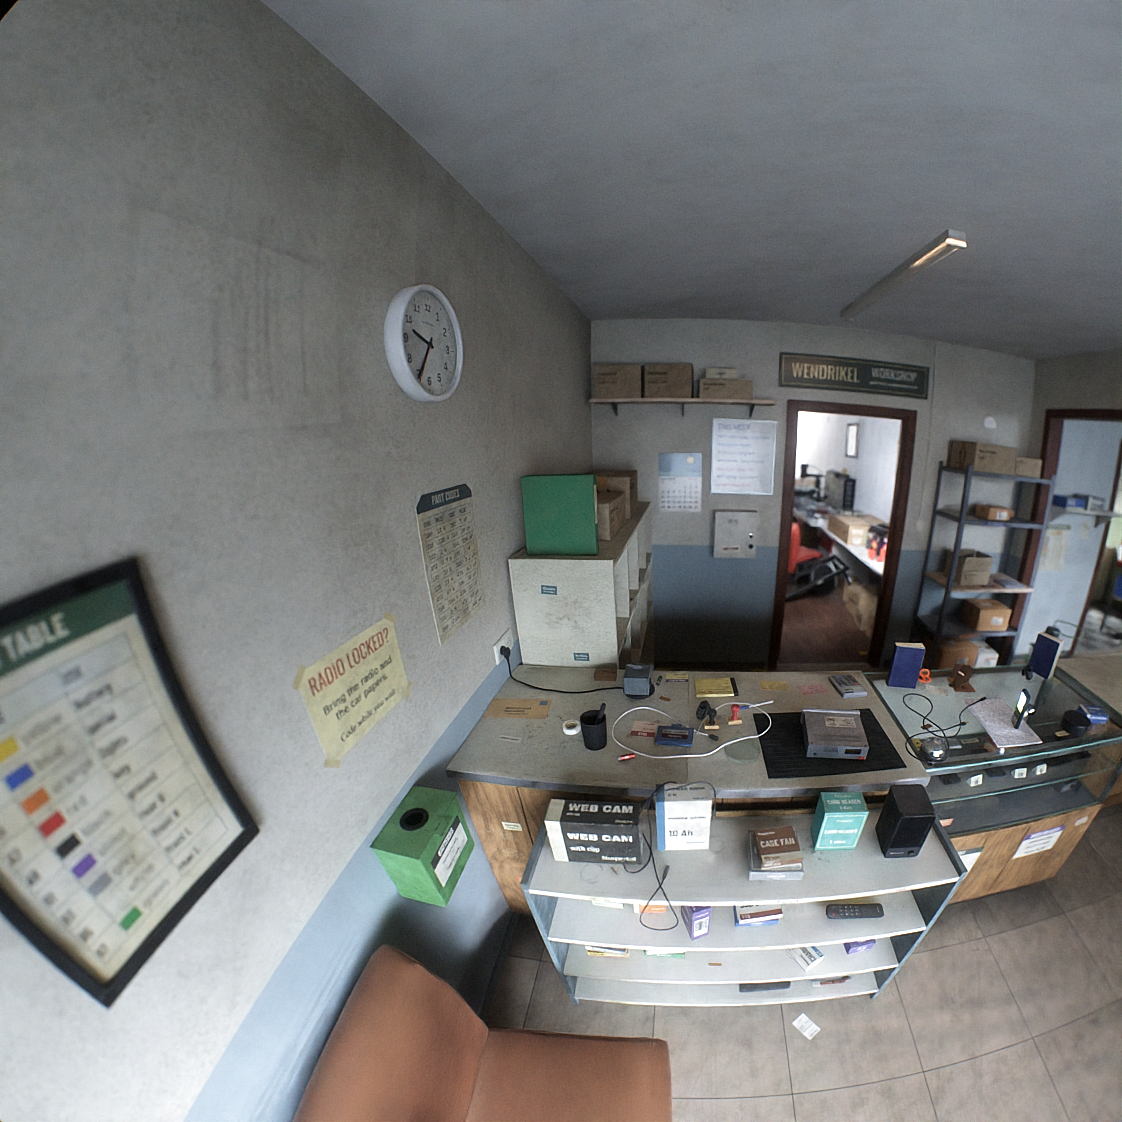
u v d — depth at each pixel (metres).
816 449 7.847
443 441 1.075
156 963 0.219
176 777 0.337
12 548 0.160
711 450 2.893
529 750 1.176
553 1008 1.078
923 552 3.093
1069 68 0.349
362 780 0.733
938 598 3.213
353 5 0.276
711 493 2.989
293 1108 0.286
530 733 1.251
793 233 1.329
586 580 1.539
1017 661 3.368
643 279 1.878
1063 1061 0.678
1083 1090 0.558
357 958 0.588
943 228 1.110
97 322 0.215
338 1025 0.430
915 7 0.342
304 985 0.439
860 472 5.727
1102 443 2.743
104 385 0.245
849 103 0.626
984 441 2.804
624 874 0.897
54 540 0.208
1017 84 0.439
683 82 0.607
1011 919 1.269
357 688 0.749
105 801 0.232
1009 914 1.293
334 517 0.693
